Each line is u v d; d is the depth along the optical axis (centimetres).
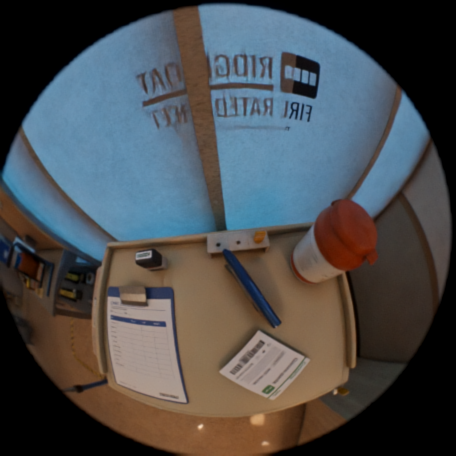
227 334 23.1
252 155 29.8
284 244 32.5
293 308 24.4
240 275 21.5
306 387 12.7
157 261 26.9
